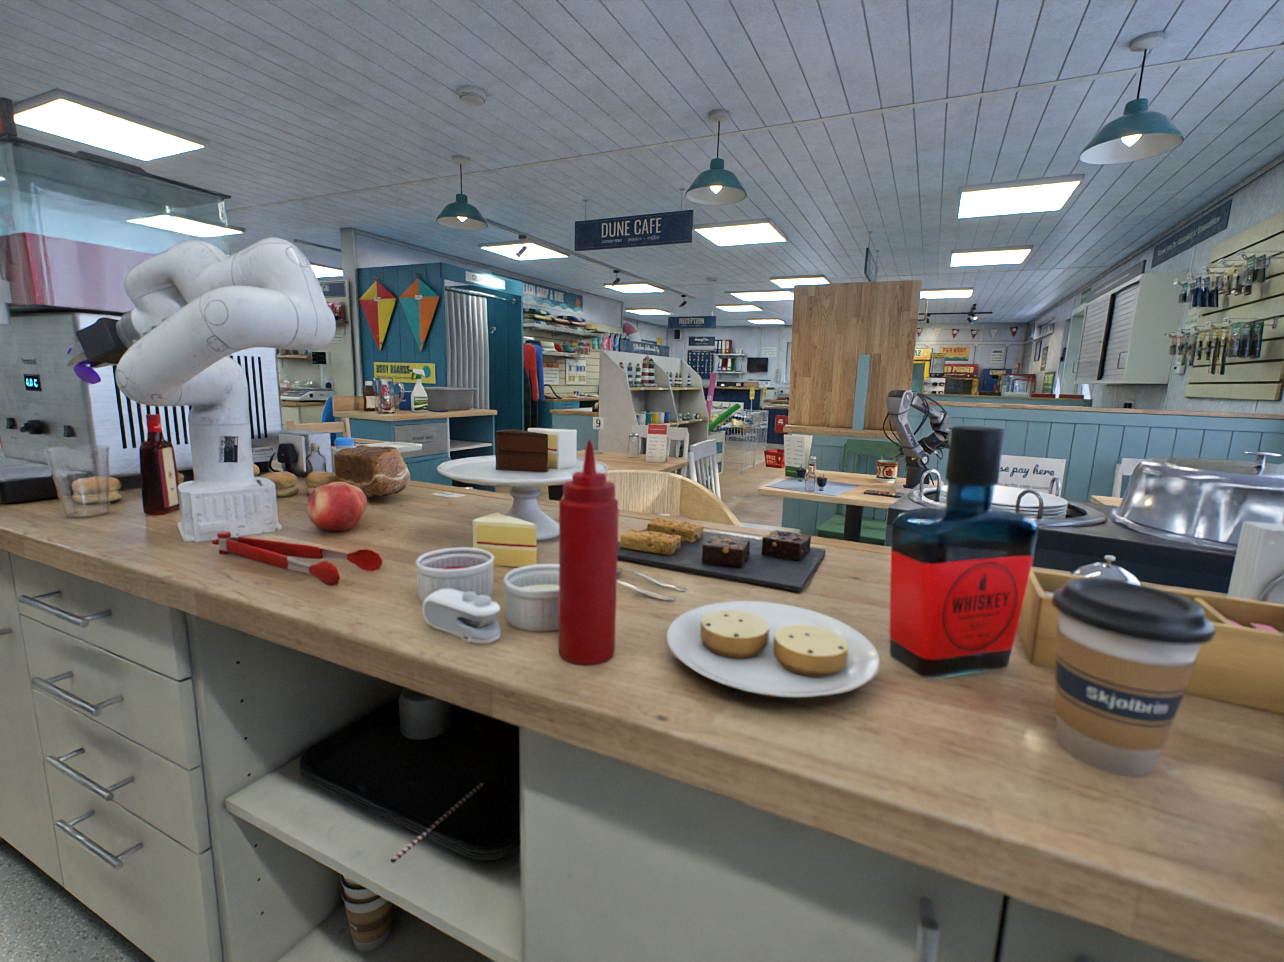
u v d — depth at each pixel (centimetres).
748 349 1262.5
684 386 589.9
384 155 323.6
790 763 41.8
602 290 803.4
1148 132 190.2
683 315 1087.9
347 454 119.9
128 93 259.6
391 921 106.1
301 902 104.6
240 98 260.6
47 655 103.6
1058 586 64.1
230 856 92.3
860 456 333.6
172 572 76.3
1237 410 303.3
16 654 109.6
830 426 350.3
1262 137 269.8
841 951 45.8
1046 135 273.3
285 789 92.9
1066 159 301.0
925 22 191.1
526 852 59.2
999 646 56.0
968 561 53.0
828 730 45.9
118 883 104.5
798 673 53.1
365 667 59.8
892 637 57.7
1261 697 50.8
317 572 73.7
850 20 191.1
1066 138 276.0
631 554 86.9
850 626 65.7
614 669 54.4
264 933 98.9
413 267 471.3
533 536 81.1
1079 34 195.5
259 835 96.2
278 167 348.8
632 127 277.3
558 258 592.8
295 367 541.2
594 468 53.9
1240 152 287.0
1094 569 74.4
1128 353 402.5
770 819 46.8
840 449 337.9
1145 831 36.4
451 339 485.6
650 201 392.3
